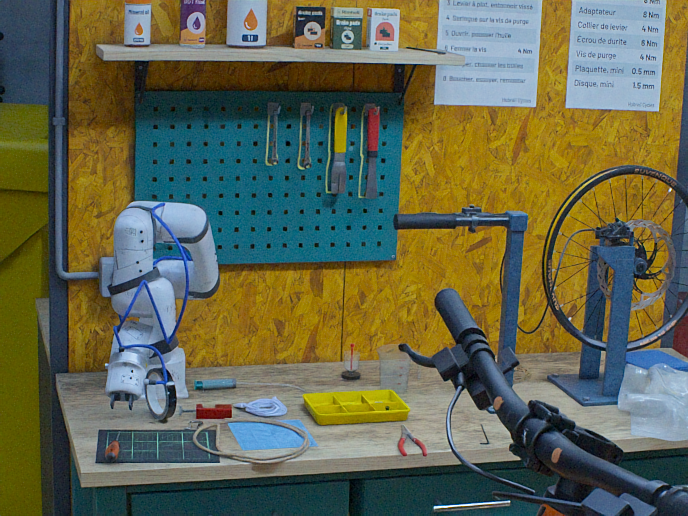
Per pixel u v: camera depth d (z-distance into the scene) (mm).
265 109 3056
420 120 3177
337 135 3084
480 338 1490
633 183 3369
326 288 3231
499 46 3176
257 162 3085
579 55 3235
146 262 2698
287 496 2717
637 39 3263
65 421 2876
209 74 3017
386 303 3281
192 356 3189
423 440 2801
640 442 2869
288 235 3152
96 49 2918
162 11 2950
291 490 2716
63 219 3025
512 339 2975
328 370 3218
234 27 2895
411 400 3038
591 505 1121
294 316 3229
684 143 3382
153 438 2740
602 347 3113
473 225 2880
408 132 3177
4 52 5218
